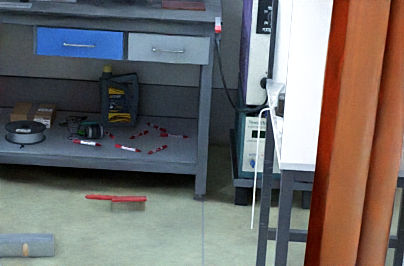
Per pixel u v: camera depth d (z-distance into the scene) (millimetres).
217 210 4680
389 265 4241
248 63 4538
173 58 4564
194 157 4829
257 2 4442
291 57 2903
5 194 4705
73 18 4531
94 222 4469
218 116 5492
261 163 4711
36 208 4575
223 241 4365
